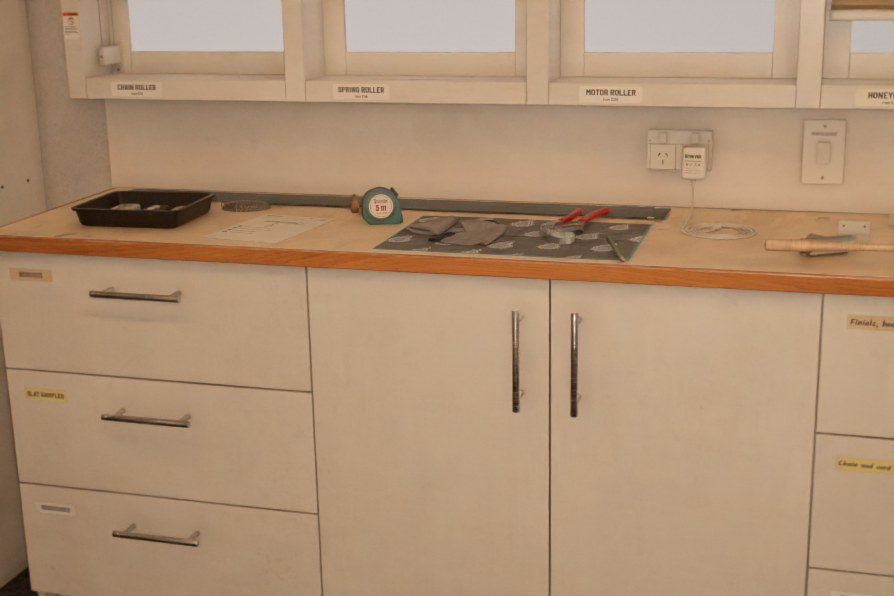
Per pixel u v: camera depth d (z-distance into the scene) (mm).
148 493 2314
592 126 2374
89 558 2389
